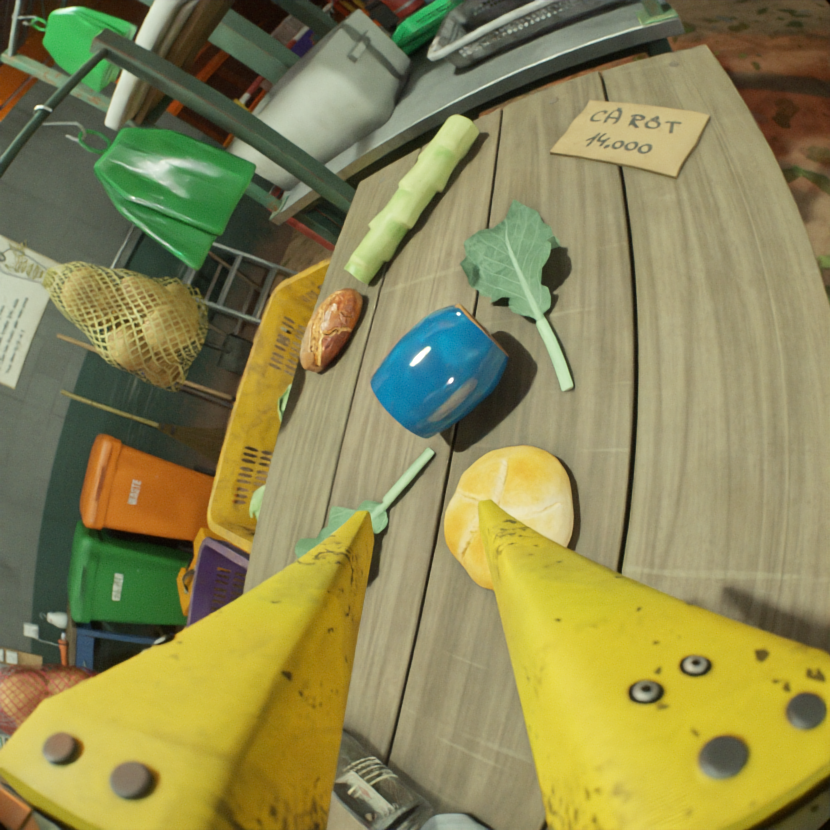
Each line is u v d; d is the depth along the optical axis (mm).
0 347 1597
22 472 1703
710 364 231
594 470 268
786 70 778
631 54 421
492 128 481
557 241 349
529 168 407
